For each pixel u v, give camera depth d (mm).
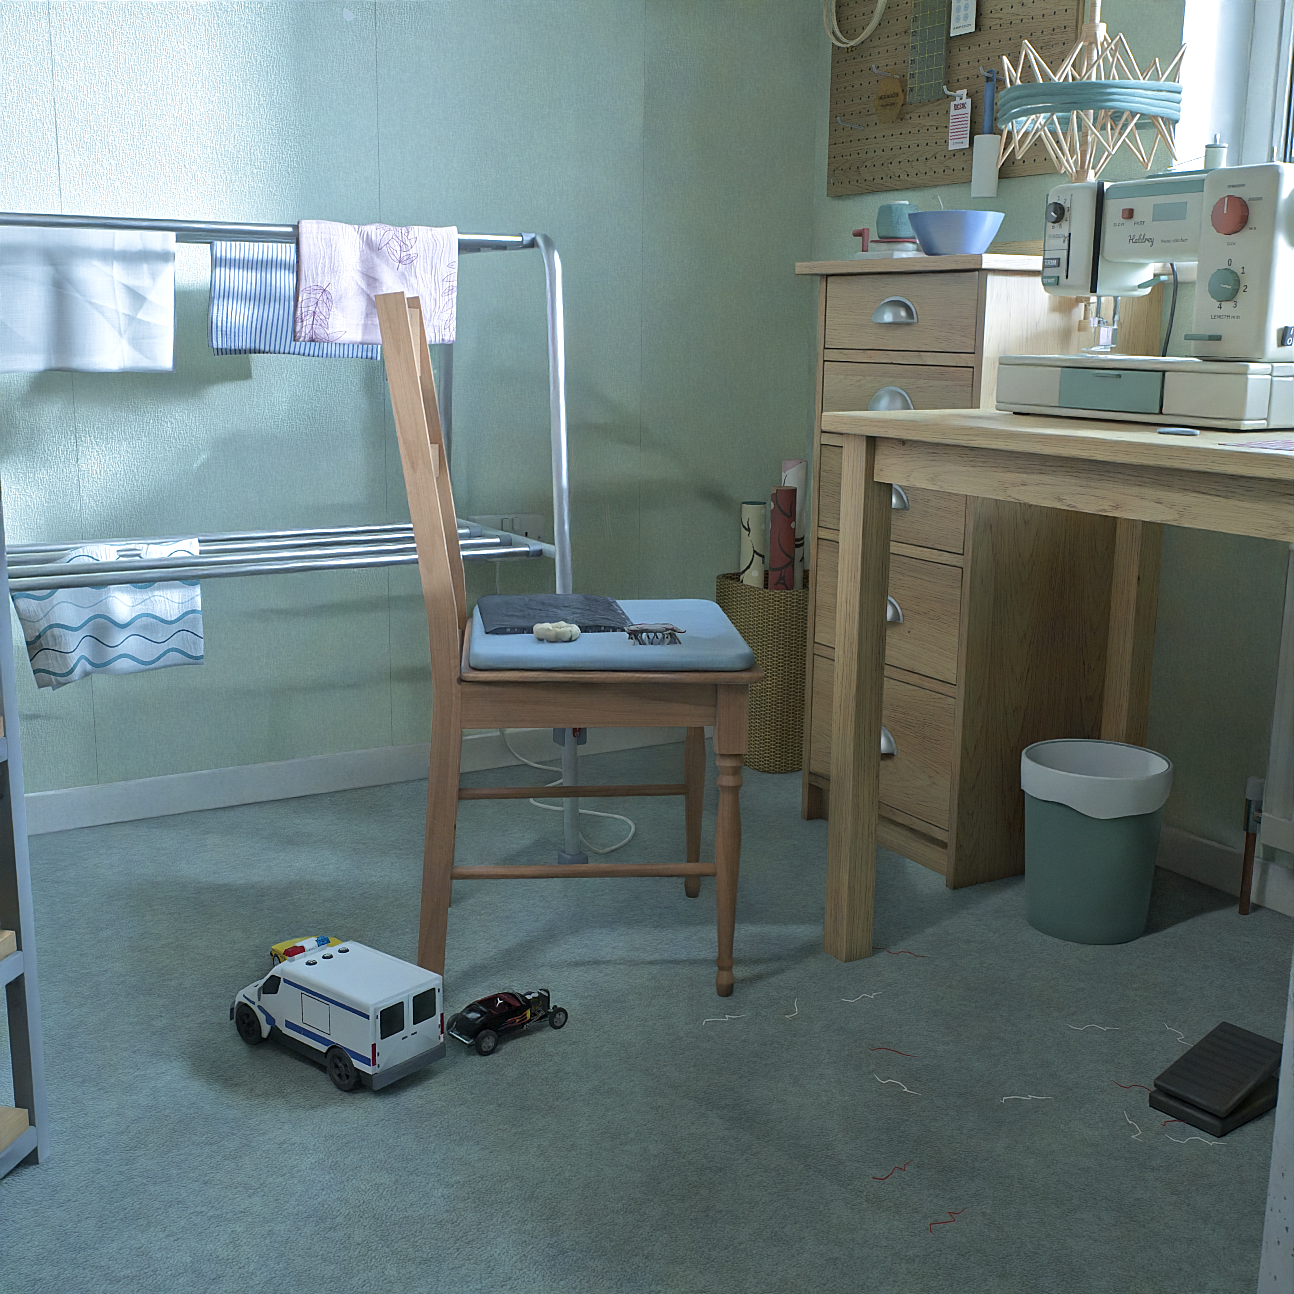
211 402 2602
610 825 2659
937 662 2355
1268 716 2294
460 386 2822
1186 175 1804
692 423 3085
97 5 2401
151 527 2590
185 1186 1538
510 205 2805
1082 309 2285
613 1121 1673
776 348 3153
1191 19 2315
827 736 2620
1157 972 2078
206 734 2703
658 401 3037
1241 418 1669
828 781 2630
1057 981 2046
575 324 2915
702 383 3080
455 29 2694
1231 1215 1510
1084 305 2263
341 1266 1411
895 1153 1615
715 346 3079
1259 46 2372
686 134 2959
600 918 2243
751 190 3054
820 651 2615
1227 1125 1656
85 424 2507
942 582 2328
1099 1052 1846
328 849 2521
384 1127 1655
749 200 3056
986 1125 1674
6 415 2445
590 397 2960
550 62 2793
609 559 3047
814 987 2018
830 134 3032
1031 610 2347
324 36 2583
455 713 1880
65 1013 1916
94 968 2050
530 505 2938
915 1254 1440
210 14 2487
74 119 2415
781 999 1981
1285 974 2077
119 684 2612
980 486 1795
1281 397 1690
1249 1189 1556
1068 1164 1598
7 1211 1491
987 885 2395
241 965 2065
